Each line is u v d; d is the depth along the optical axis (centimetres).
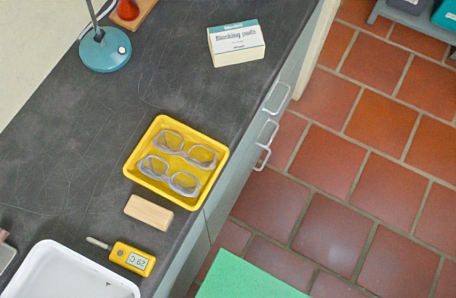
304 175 163.2
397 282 149.6
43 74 84.4
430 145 168.7
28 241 73.6
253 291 78.3
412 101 175.6
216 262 80.1
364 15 191.0
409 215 158.3
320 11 117.4
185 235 75.1
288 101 161.4
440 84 178.8
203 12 91.9
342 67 181.1
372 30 188.2
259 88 85.4
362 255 152.9
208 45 88.9
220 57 83.7
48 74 85.6
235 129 82.0
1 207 75.7
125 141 80.7
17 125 81.5
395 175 163.9
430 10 180.1
